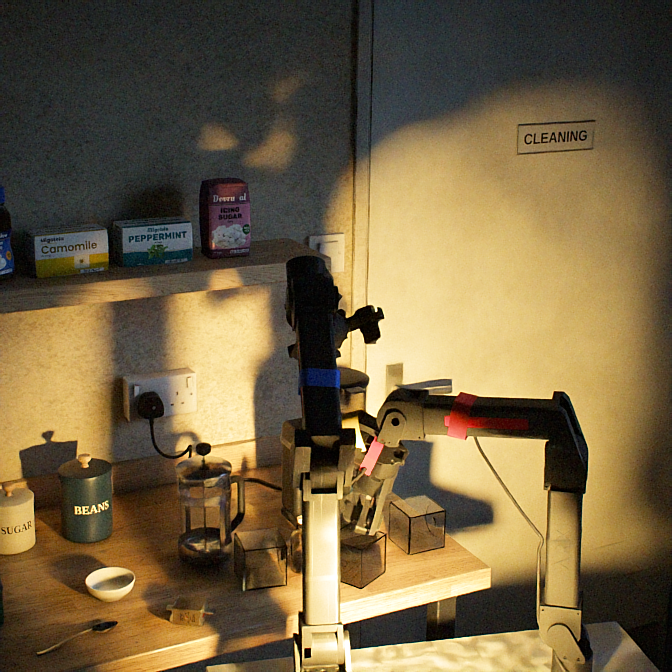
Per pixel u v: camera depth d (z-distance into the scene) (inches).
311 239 100.60
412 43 100.75
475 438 72.36
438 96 103.15
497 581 120.04
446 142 104.66
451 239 107.42
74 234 86.48
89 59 88.98
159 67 91.49
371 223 103.31
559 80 108.34
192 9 91.52
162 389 96.47
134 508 95.14
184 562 86.65
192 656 76.91
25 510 87.25
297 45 96.08
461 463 114.28
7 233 84.57
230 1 92.70
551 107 108.69
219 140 95.12
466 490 115.38
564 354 116.62
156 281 87.20
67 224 91.32
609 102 111.46
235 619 79.21
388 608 83.12
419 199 104.87
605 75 110.48
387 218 103.90
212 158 95.23
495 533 118.36
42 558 87.05
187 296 97.22
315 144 98.97
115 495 97.43
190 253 91.23
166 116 92.69
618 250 116.39
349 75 98.79
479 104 105.20
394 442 70.61
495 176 107.84
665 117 114.86
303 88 97.24
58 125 89.16
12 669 73.45
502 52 104.92
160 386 96.33
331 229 101.62
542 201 110.87
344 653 68.86
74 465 89.75
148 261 89.88
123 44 89.83
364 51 98.29
